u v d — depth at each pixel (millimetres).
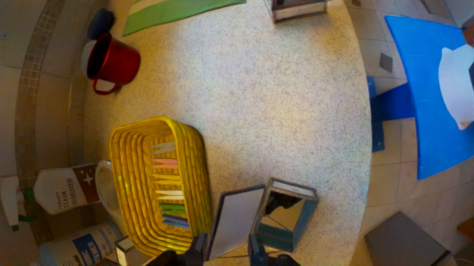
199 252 125
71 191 220
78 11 282
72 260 159
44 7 170
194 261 106
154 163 256
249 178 211
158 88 260
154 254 182
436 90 162
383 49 811
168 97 253
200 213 185
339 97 177
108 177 282
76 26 293
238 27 218
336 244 170
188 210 160
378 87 844
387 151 820
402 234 551
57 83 275
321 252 176
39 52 204
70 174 230
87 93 354
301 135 192
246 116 214
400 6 695
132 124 186
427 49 163
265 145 206
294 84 195
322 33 181
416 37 172
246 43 214
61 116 296
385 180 815
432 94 167
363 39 863
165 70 257
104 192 265
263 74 207
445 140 153
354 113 171
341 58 175
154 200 254
